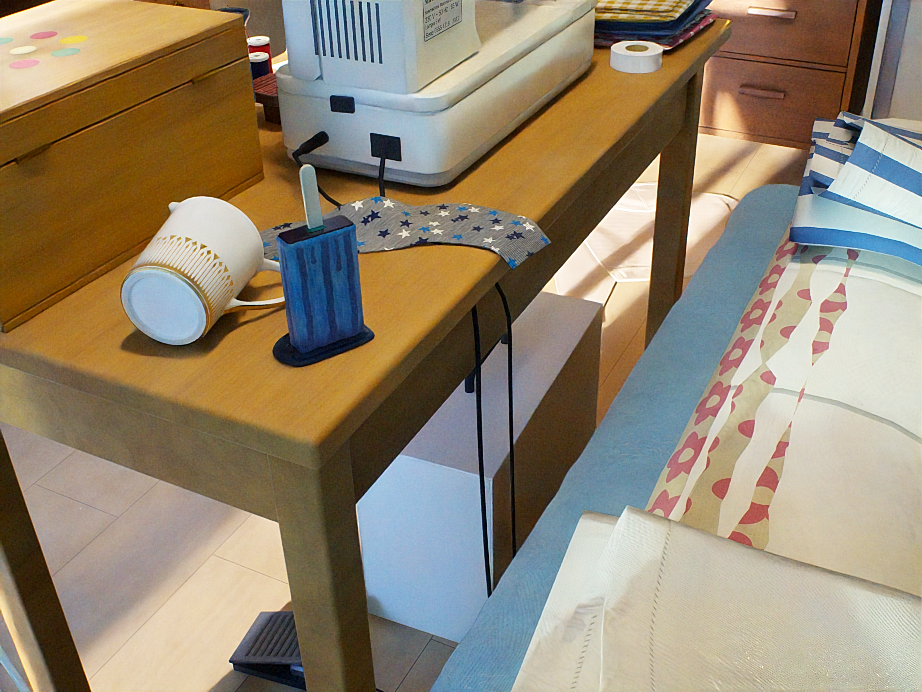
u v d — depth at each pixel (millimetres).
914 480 707
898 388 784
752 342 850
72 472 1750
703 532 585
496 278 810
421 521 1322
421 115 862
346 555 740
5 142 685
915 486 702
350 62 866
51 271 748
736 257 1217
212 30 834
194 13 869
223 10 940
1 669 1394
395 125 877
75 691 1089
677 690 458
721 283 1165
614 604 512
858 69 2398
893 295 901
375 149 898
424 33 844
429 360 816
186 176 850
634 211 2543
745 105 2494
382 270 790
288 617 1411
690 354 1050
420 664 1390
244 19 920
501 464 1254
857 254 963
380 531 1365
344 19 847
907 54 2151
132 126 783
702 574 553
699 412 785
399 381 696
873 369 800
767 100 2463
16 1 2352
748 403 768
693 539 574
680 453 742
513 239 826
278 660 1337
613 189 1156
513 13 1058
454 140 891
